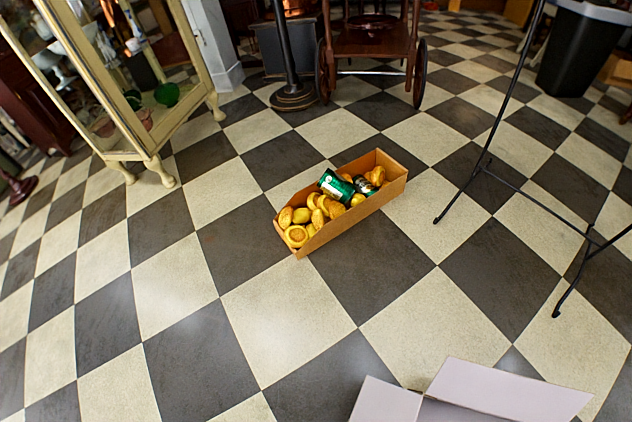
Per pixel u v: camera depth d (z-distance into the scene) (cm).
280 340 62.7
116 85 69.9
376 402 36.1
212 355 61.5
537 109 112.8
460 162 93.9
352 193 74.4
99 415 50.9
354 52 102.0
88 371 59.0
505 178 86.2
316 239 74.0
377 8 173.4
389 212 83.6
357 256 75.3
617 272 56.5
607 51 89.3
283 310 67.7
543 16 155.3
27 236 102.3
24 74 105.0
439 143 102.2
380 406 36.0
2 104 111.1
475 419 44.2
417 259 72.0
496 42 181.4
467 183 79.4
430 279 67.7
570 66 100.9
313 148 109.0
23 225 109.1
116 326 68.2
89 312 71.8
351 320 63.9
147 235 90.6
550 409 29.9
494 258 68.2
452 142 101.8
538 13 36.8
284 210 76.3
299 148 110.3
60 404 52.0
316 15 121.9
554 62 108.5
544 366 47.8
